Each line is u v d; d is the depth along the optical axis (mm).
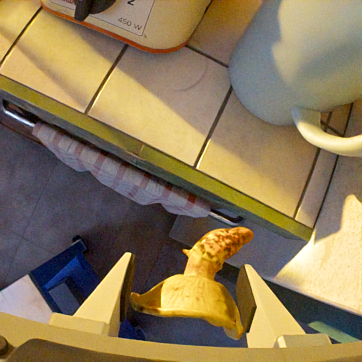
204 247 160
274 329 104
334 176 334
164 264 1184
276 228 335
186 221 1002
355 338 305
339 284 246
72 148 408
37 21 297
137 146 305
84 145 409
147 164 320
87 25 284
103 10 237
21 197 1122
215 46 326
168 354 70
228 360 70
